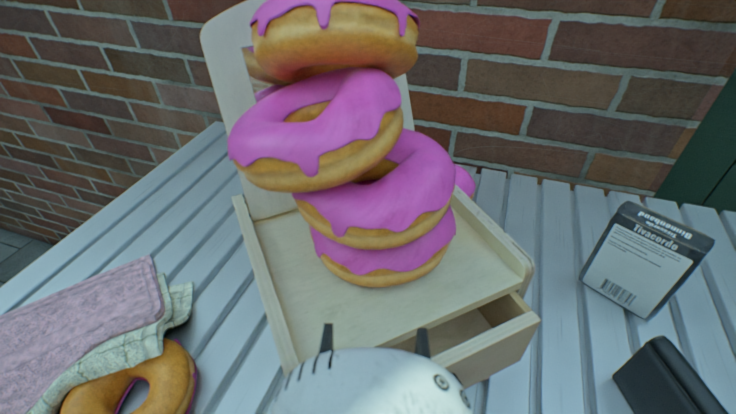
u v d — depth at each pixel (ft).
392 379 0.420
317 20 0.617
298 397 0.420
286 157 0.591
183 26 2.361
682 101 1.718
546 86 1.868
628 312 1.376
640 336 1.274
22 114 3.594
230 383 1.220
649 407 1.043
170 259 1.559
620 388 1.143
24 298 1.446
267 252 0.911
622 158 1.968
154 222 1.762
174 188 1.905
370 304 0.798
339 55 0.650
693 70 1.633
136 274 1.461
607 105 1.831
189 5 2.253
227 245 1.611
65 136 3.588
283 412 0.416
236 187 1.902
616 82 1.757
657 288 1.223
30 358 1.203
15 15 2.794
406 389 0.412
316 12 0.607
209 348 1.268
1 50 3.101
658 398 1.014
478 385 1.202
